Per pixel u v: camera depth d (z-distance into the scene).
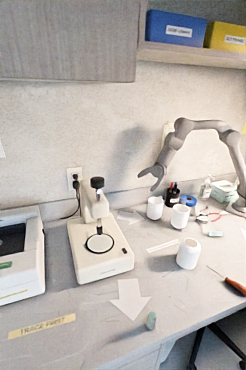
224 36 0.631
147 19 0.548
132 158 0.959
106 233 0.744
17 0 0.356
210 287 0.647
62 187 0.900
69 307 0.575
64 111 0.751
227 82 0.944
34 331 0.515
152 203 0.917
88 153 0.867
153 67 0.790
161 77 0.820
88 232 0.746
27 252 0.590
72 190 0.926
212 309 0.582
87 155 0.869
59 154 0.823
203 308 0.584
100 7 0.405
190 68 0.846
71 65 0.435
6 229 0.713
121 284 0.646
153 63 0.782
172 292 0.627
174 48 0.560
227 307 0.589
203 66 0.862
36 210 0.754
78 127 0.798
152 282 0.657
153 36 0.557
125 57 0.466
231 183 1.186
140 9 0.487
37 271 0.547
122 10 0.420
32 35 0.388
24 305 0.576
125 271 0.676
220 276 0.686
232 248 0.809
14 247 0.664
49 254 0.752
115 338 0.508
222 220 0.980
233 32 0.634
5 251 0.647
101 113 0.804
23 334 0.508
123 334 0.516
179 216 0.866
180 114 0.936
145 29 0.566
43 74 0.425
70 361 0.462
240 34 0.644
